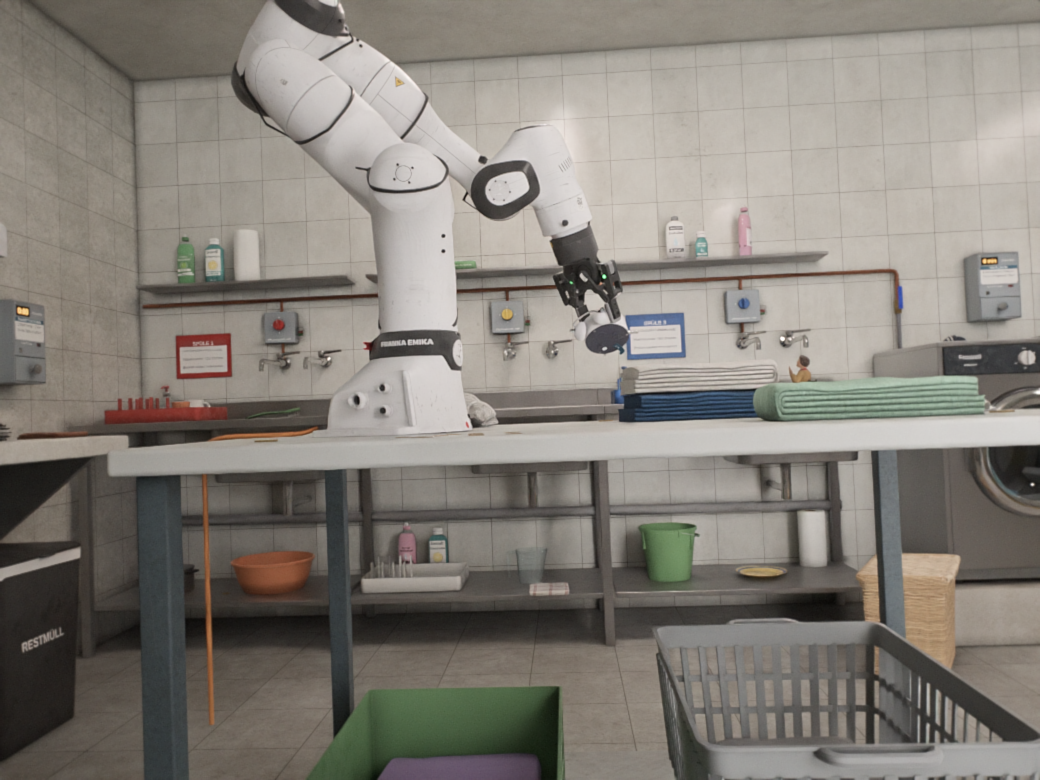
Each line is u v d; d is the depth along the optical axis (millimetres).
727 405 1348
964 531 2972
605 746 2175
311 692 2699
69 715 2524
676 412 1345
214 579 3716
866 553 3623
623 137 3733
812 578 3245
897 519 1572
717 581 3258
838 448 858
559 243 1386
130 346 3756
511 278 3748
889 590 1570
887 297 3644
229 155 3843
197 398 3824
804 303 3666
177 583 938
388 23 3405
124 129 3781
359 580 3563
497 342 3745
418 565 3566
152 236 3856
